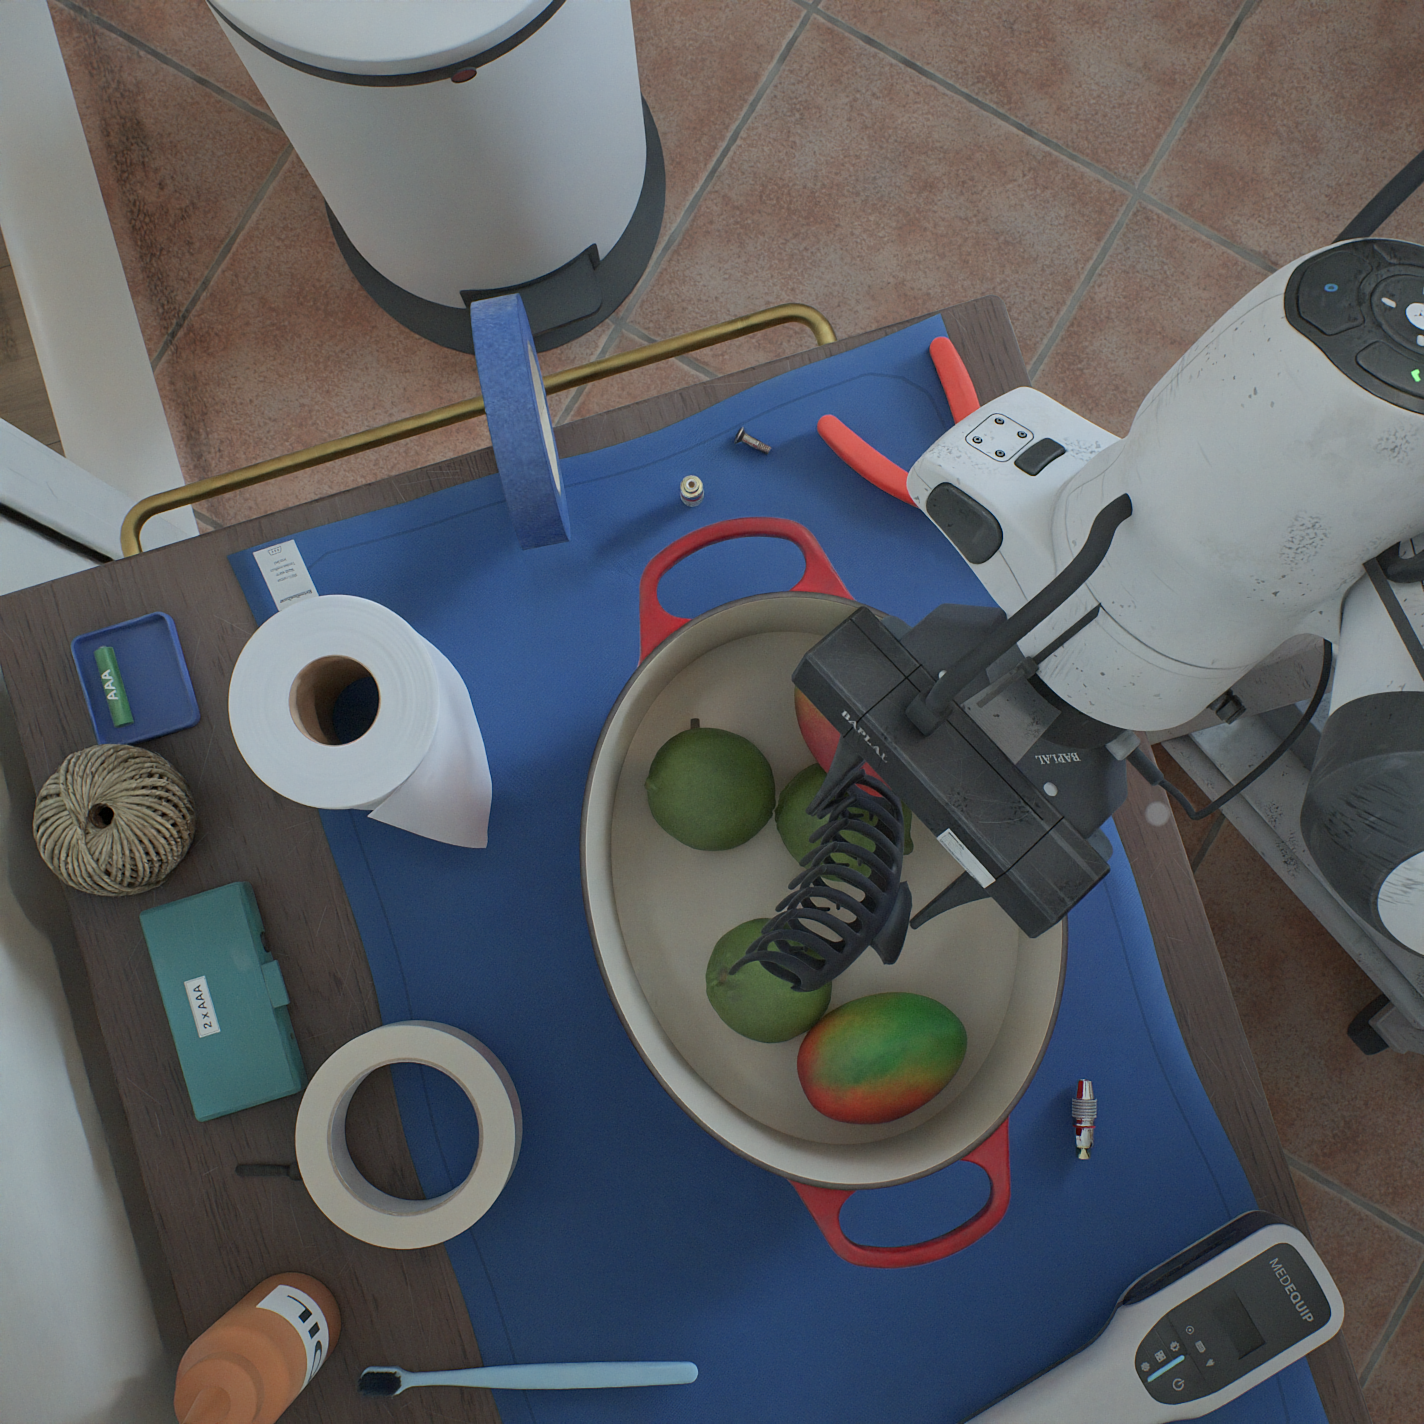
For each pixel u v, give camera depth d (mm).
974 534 678
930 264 1873
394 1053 1017
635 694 979
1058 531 654
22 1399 879
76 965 1124
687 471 1082
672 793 1003
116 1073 1055
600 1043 1055
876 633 679
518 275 1763
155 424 1855
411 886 1063
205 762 1069
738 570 1078
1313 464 560
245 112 1885
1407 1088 1805
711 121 1885
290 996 1058
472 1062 1017
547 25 1330
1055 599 618
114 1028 1056
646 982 1046
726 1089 1041
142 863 1010
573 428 1086
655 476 1082
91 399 1854
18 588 1229
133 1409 1004
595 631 1075
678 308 1869
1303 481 565
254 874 1064
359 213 1641
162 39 1891
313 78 1327
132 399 1854
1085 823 750
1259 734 1613
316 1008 1058
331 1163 1013
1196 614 624
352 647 967
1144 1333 986
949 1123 998
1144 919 1061
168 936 1036
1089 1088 1042
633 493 1081
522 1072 1053
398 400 1860
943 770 666
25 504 1236
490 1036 1055
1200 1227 1047
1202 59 1892
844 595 970
